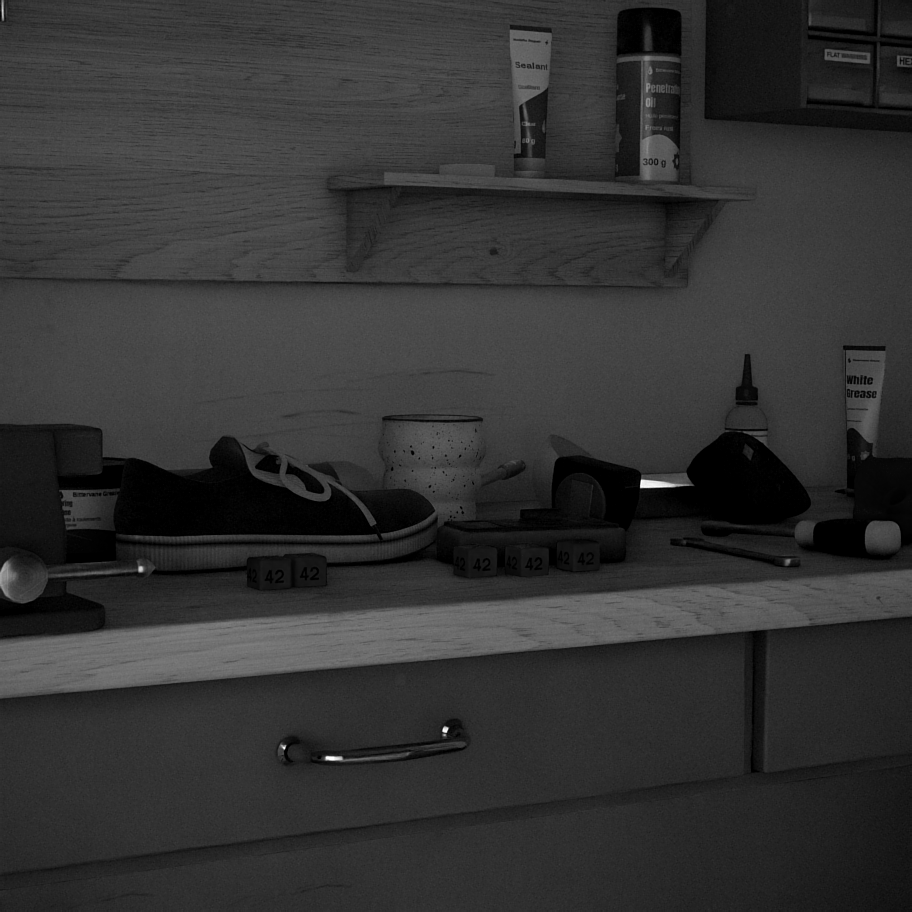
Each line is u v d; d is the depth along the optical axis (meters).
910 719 1.728
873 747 1.710
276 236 2.007
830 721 1.685
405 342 2.109
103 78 1.910
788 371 2.359
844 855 2.449
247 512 1.597
